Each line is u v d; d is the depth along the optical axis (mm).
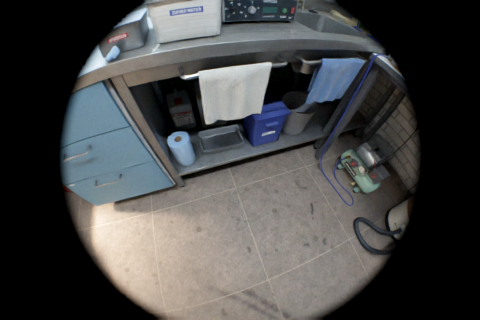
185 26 424
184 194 1105
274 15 579
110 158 652
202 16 415
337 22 795
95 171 676
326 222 1020
